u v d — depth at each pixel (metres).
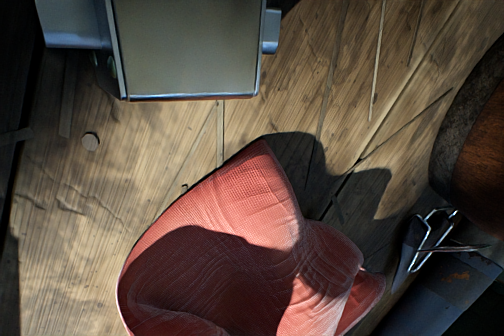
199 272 0.189
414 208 0.269
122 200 0.142
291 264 0.181
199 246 0.176
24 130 0.110
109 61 0.090
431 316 0.340
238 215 0.164
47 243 0.137
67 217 0.135
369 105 0.178
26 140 0.112
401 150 0.215
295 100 0.154
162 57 0.093
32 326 0.159
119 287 0.156
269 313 0.199
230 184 0.158
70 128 0.116
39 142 0.114
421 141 0.219
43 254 0.139
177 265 0.178
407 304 0.357
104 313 0.176
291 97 0.152
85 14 0.089
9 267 0.136
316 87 0.155
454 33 0.176
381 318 0.388
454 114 0.208
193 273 0.187
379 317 0.383
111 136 0.124
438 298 0.333
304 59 0.144
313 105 0.160
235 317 0.212
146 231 0.156
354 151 0.194
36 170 0.119
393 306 0.384
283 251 0.176
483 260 0.309
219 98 0.109
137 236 0.157
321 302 0.190
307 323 0.193
